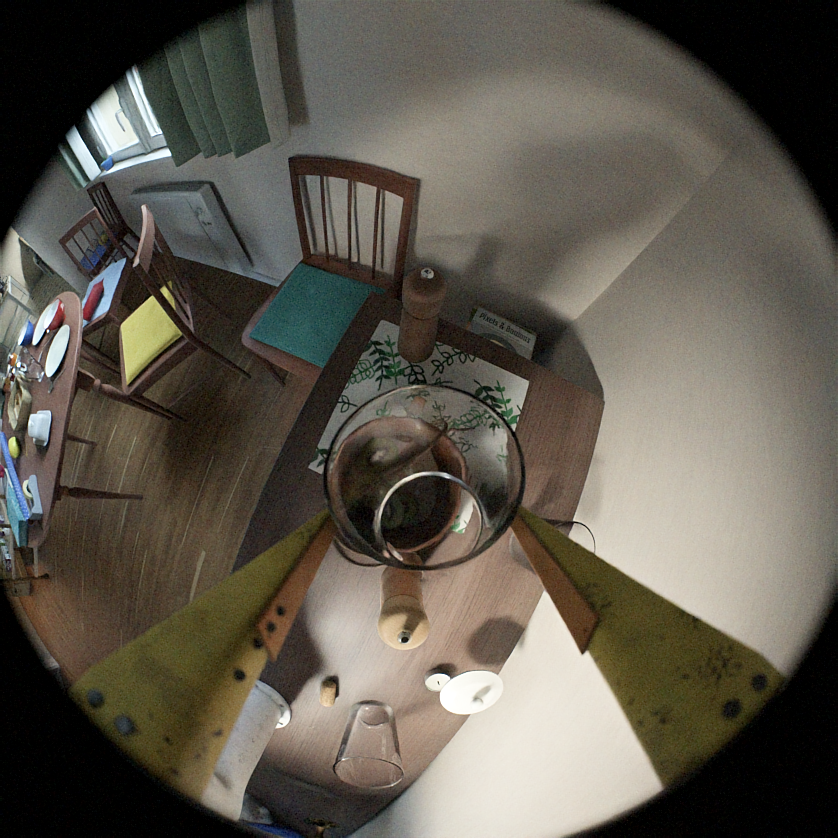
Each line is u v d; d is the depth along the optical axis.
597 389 0.546
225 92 0.236
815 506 0.066
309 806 0.198
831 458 0.058
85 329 0.792
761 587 0.091
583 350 0.686
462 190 0.579
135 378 0.774
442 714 0.325
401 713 0.321
